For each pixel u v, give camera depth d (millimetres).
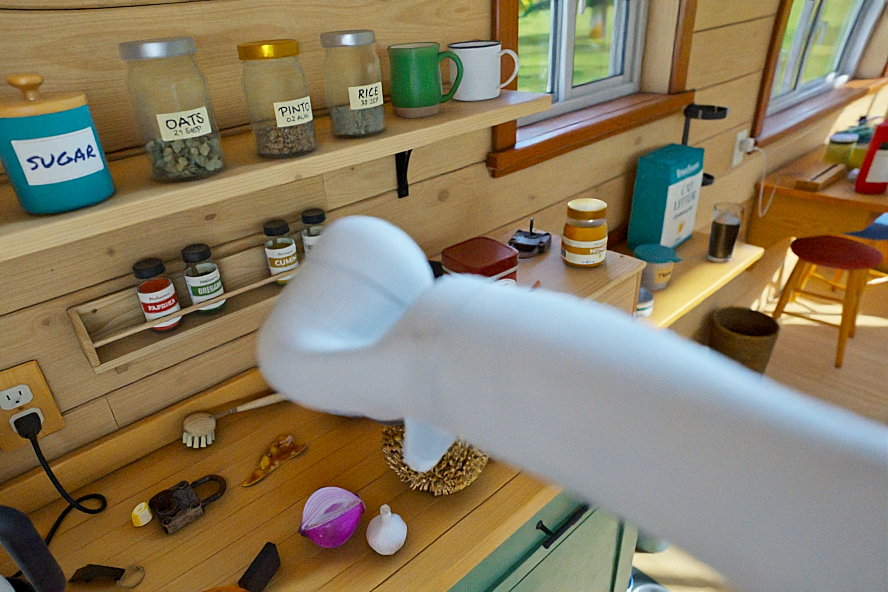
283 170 665
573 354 189
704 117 1600
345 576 673
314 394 271
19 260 701
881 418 2082
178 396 901
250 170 648
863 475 129
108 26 683
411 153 1047
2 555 738
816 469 135
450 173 1130
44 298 733
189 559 707
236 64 795
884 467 128
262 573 653
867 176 1988
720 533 151
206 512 771
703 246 1582
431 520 735
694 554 162
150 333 799
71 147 537
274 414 940
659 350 178
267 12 799
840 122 2628
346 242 285
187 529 748
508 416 199
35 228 524
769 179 2211
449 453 704
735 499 146
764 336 2287
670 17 1485
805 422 141
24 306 721
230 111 810
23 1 631
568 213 898
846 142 2215
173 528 739
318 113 900
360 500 716
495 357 205
